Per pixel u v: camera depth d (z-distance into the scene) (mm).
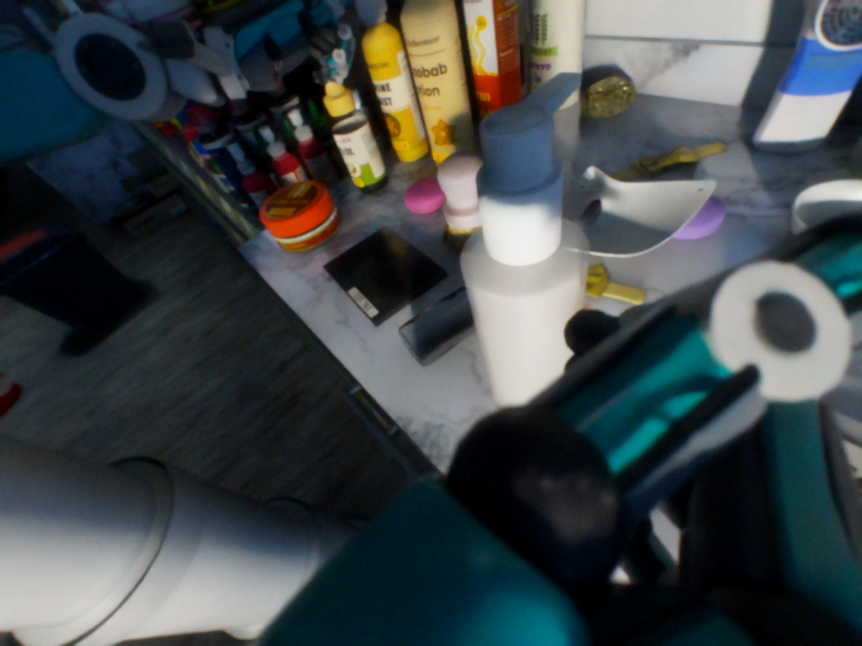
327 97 406
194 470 1325
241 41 254
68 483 208
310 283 404
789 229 308
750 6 381
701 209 318
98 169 2530
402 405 287
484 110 469
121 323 1981
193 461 1350
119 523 226
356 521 605
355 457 1221
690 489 58
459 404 277
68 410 1660
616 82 453
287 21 250
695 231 314
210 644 987
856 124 368
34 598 192
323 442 1280
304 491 1188
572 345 66
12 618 191
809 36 301
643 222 331
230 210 783
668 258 317
